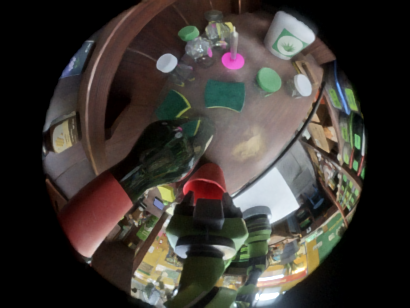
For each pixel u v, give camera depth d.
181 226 0.081
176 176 0.080
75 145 0.055
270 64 0.128
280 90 0.152
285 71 0.121
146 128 0.076
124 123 0.177
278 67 0.124
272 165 0.244
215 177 0.197
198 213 0.082
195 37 0.071
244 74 0.164
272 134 0.203
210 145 0.257
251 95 0.182
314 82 0.072
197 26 0.086
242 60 0.145
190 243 0.057
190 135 0.090
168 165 0.069
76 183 0.062
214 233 0.074
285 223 0.724
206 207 0.092
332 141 0.270
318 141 0.413
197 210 0.086
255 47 0.115
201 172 0.215
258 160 0.239
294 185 1.101
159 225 0.416
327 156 0.328
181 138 0.078
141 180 0.051
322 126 0.298
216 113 0.221
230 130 0.229
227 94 0.173
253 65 0.146
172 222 0.085
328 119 0.278
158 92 0.219
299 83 0.088
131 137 0.236
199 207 0.091
